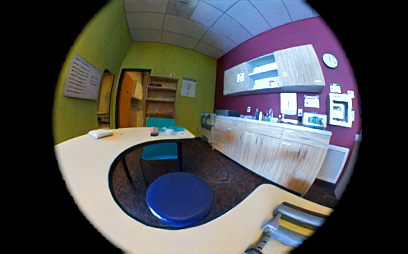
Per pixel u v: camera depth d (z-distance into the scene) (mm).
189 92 2509
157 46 1684
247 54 1622
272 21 548
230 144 1538
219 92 2742
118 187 404
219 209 523
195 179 438
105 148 188
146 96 1666
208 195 320
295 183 434
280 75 840
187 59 2286
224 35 1509
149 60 1693
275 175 715
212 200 295
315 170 265
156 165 1127
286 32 532
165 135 592
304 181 340
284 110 985
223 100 2562
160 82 2005
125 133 449
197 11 745
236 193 734
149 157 688
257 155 1025
